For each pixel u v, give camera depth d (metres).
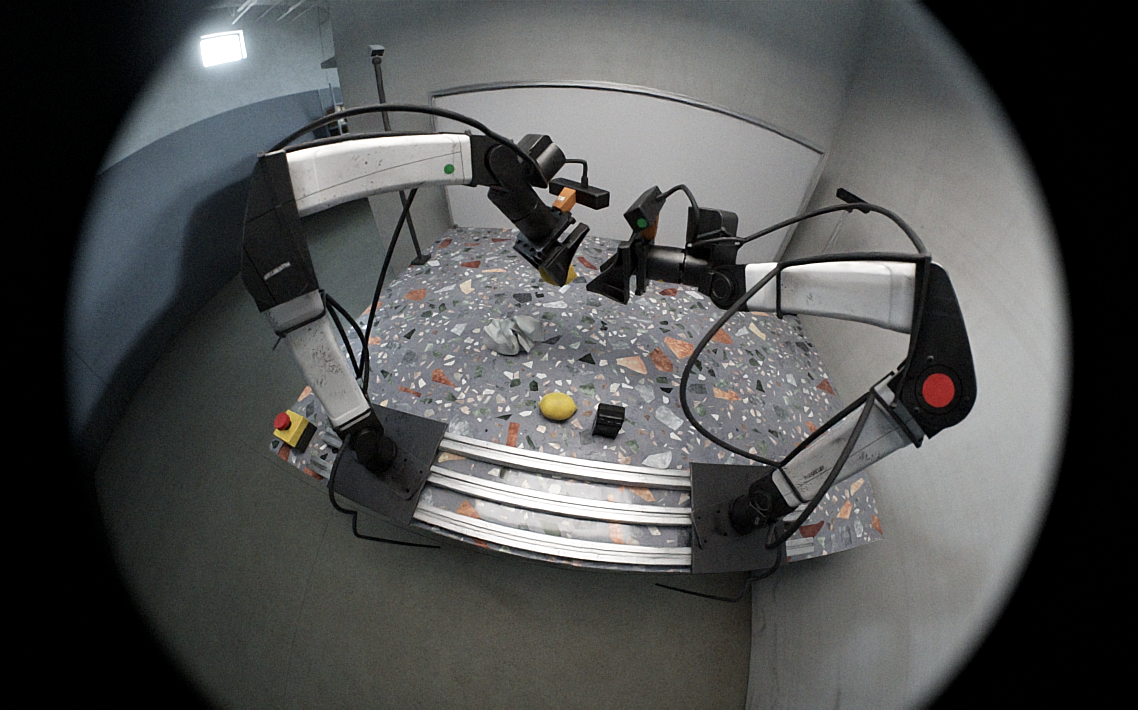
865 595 0.350
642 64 0.650
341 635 0.613
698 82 0.659
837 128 0.588
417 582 0.876
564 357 0.630
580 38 0.597
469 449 0.442
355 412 0.289
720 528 0.350
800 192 0.720
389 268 2.492
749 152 0.680
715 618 0.808
